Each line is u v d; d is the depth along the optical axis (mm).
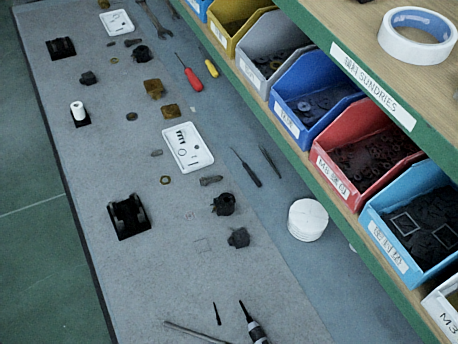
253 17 867
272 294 901
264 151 1157
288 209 1041
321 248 978
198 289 901
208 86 1315
